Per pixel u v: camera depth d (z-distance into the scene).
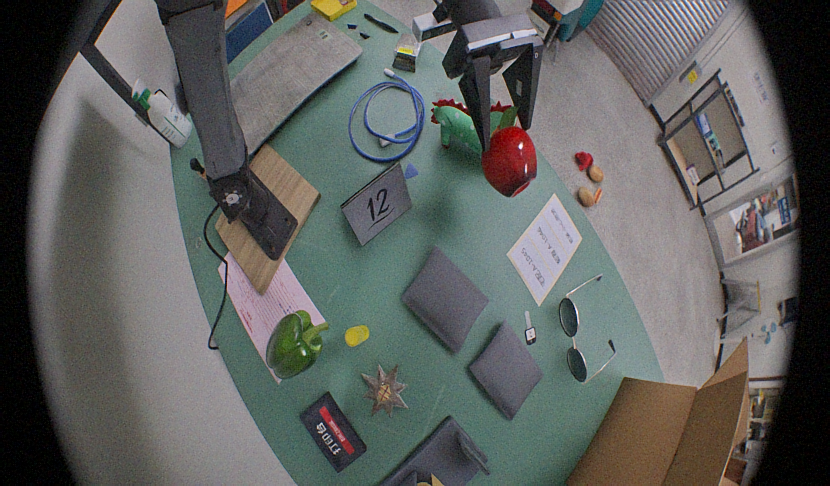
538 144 1.429
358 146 0.422
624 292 0.380
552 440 0.322
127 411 0.107
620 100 1.645
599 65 1.735
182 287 0.364
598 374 0.346
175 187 0.402
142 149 0.338
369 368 0.347
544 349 0.357
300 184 0.390
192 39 0.096
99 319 0.109
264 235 0.350
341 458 0.301
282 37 0.460
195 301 0.392
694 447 0.094
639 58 1.450
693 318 1.190
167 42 0.672
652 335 1.170
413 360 0.352
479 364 0.334
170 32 0.076
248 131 0.396
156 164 0.400
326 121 0.433
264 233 0.351
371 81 0.457
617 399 0.322
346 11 0.514
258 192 0.335
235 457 0.263
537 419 0.332
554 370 0.349
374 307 0.366
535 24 1.147
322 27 0.463
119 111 0.233
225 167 0.224
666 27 0.919
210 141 0.186
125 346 0.150
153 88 0.452
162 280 0.303
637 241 1.322
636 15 1.174
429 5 1.725
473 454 0.258
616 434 0.269
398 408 0.335
